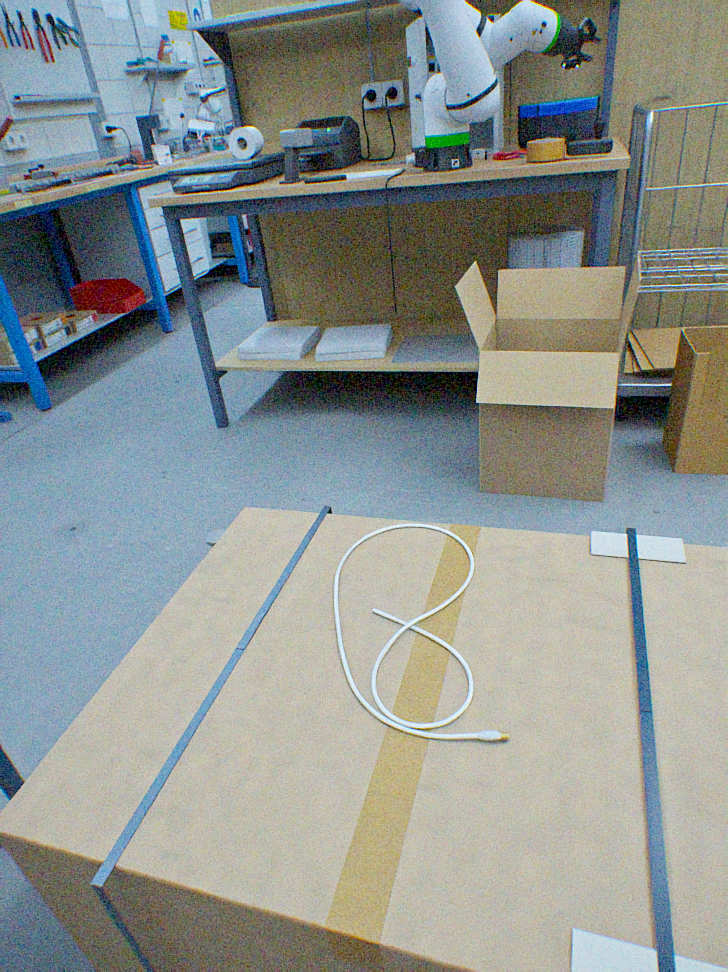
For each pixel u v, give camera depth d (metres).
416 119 2.147
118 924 0.603
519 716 0.667
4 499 2.337
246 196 2.086
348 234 2.821
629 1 2.146
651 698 0.669
